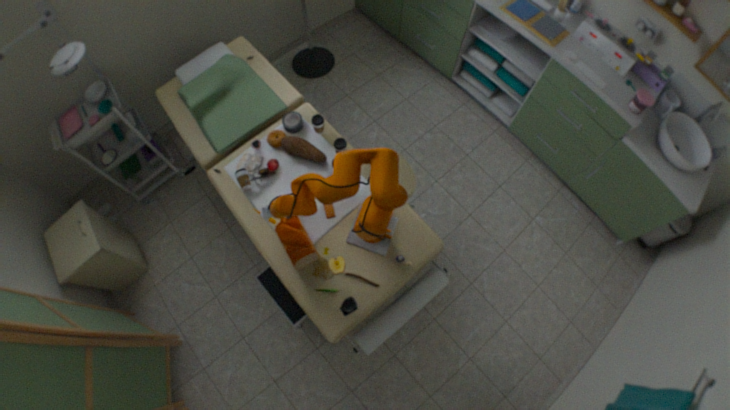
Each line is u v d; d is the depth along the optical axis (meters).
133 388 1.405
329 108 2.633
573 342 1.916
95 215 1.832
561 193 2.315
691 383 0.945
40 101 1.641
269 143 1.685
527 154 2.443
